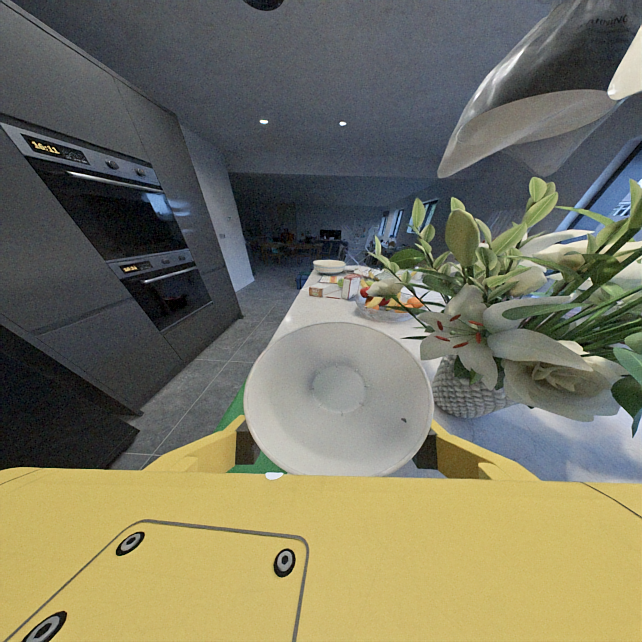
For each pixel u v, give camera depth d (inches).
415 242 188.07
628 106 52.28
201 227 60.04
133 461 36.98
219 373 59.22
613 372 6.53
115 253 37.34
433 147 88.53
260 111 65.19
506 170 89.81
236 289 129.21
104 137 34.10
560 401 7.14
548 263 7.52
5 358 22.54
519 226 5.72
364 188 188.16
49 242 28.68
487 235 6.68
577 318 10.98
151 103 41.67
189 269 53.90
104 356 37.00
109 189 35.49
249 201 340.59
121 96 36.14
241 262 133.97
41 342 28.70
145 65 47.50
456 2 31.94
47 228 28.36
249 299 117.31
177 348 54.68
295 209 354.44
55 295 29.77
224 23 36.73
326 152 99.44
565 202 65.05
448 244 7.58
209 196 95.84
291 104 60.76
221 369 60.86
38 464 25.93
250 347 72.14
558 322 13.09
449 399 15.29
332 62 44.58
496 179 95.23
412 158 101.08
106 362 37.42
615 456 13.85
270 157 103.87
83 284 32.98
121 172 37.17
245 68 47.26
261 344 74.17
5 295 25.23
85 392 37.99
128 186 36.87
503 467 2.26
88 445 31.33
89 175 32.53
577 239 67.26
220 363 63.42
